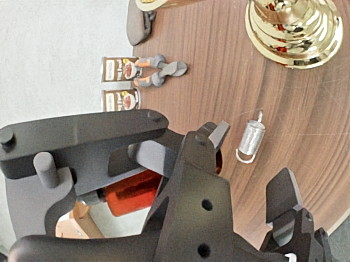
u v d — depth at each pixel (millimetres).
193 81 197
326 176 71
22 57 204
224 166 171
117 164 50
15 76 209
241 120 143
